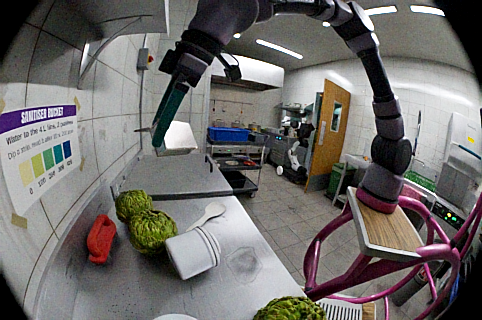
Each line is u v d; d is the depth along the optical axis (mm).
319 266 1172
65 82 176
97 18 160
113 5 143
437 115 785
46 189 149
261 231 1673
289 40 2175
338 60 2382
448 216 445
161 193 574
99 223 269
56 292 75
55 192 180
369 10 648
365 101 2050
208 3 135
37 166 124
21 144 75
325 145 2450
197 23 152
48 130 152
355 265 257
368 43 221
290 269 1169
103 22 188
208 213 509
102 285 188
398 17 437
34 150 114
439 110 727
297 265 1209
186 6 1050
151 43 900
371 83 302
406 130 1388
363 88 2026
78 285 152
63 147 213
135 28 284
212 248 281
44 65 85
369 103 1979
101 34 244
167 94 250
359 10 173
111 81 436
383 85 268
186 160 994
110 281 207
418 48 605
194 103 1511
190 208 537
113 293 184
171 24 1098
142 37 652
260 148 3882
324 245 1441
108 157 494
